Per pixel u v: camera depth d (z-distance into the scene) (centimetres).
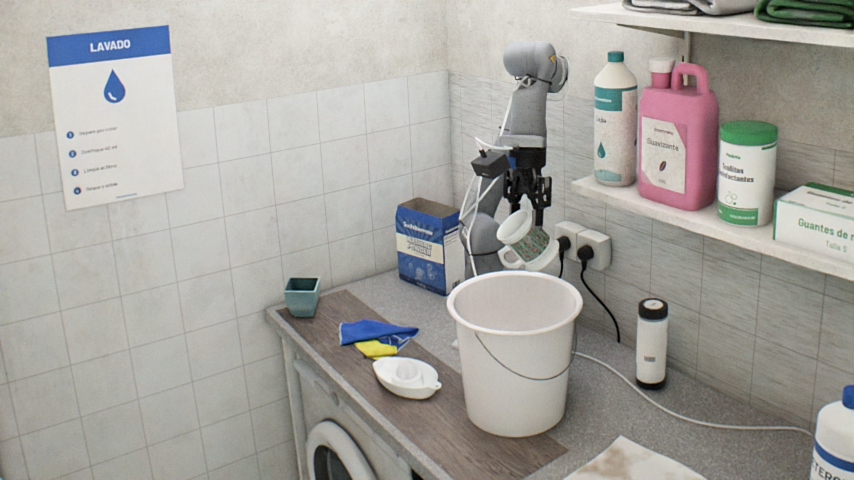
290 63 196.9
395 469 155.8
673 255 164.4
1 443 151.0
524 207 205.9
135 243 171.6
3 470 151.1
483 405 139.1
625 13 137.9
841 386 131.3
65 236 160.8
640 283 173.0
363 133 212.2
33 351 156.0
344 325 183.3
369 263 215.3
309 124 201.3
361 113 211.5
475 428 141.5
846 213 108.1
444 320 187.7
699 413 142.4
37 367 156.5
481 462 130.7
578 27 184.0
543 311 157.1
